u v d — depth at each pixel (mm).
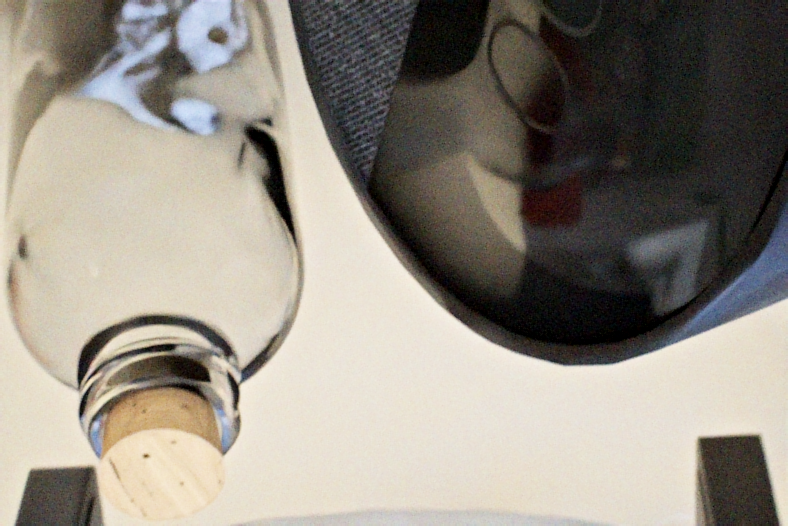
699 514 147
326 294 396
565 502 433
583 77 277
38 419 407
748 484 143
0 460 412
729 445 147
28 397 403
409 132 310
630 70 270
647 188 270
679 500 436
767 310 409
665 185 268
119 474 279
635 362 413
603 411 420
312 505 427
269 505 426
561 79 281
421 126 308
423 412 415
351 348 404
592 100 276
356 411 413
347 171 324
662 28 264
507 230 295
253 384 407
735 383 419
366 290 396
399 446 420
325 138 376
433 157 306
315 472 422
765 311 409
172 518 284
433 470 425
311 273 393
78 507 145
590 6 274
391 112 313
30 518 145
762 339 413
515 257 295
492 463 425
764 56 250
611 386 416
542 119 285
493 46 291
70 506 145
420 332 404
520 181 291
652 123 268
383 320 401
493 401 416
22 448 410
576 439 424
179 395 281
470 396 414
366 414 414
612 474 430
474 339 406
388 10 311
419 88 307
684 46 261
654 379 416
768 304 278
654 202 270
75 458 413
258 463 419
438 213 308
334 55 323
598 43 274
